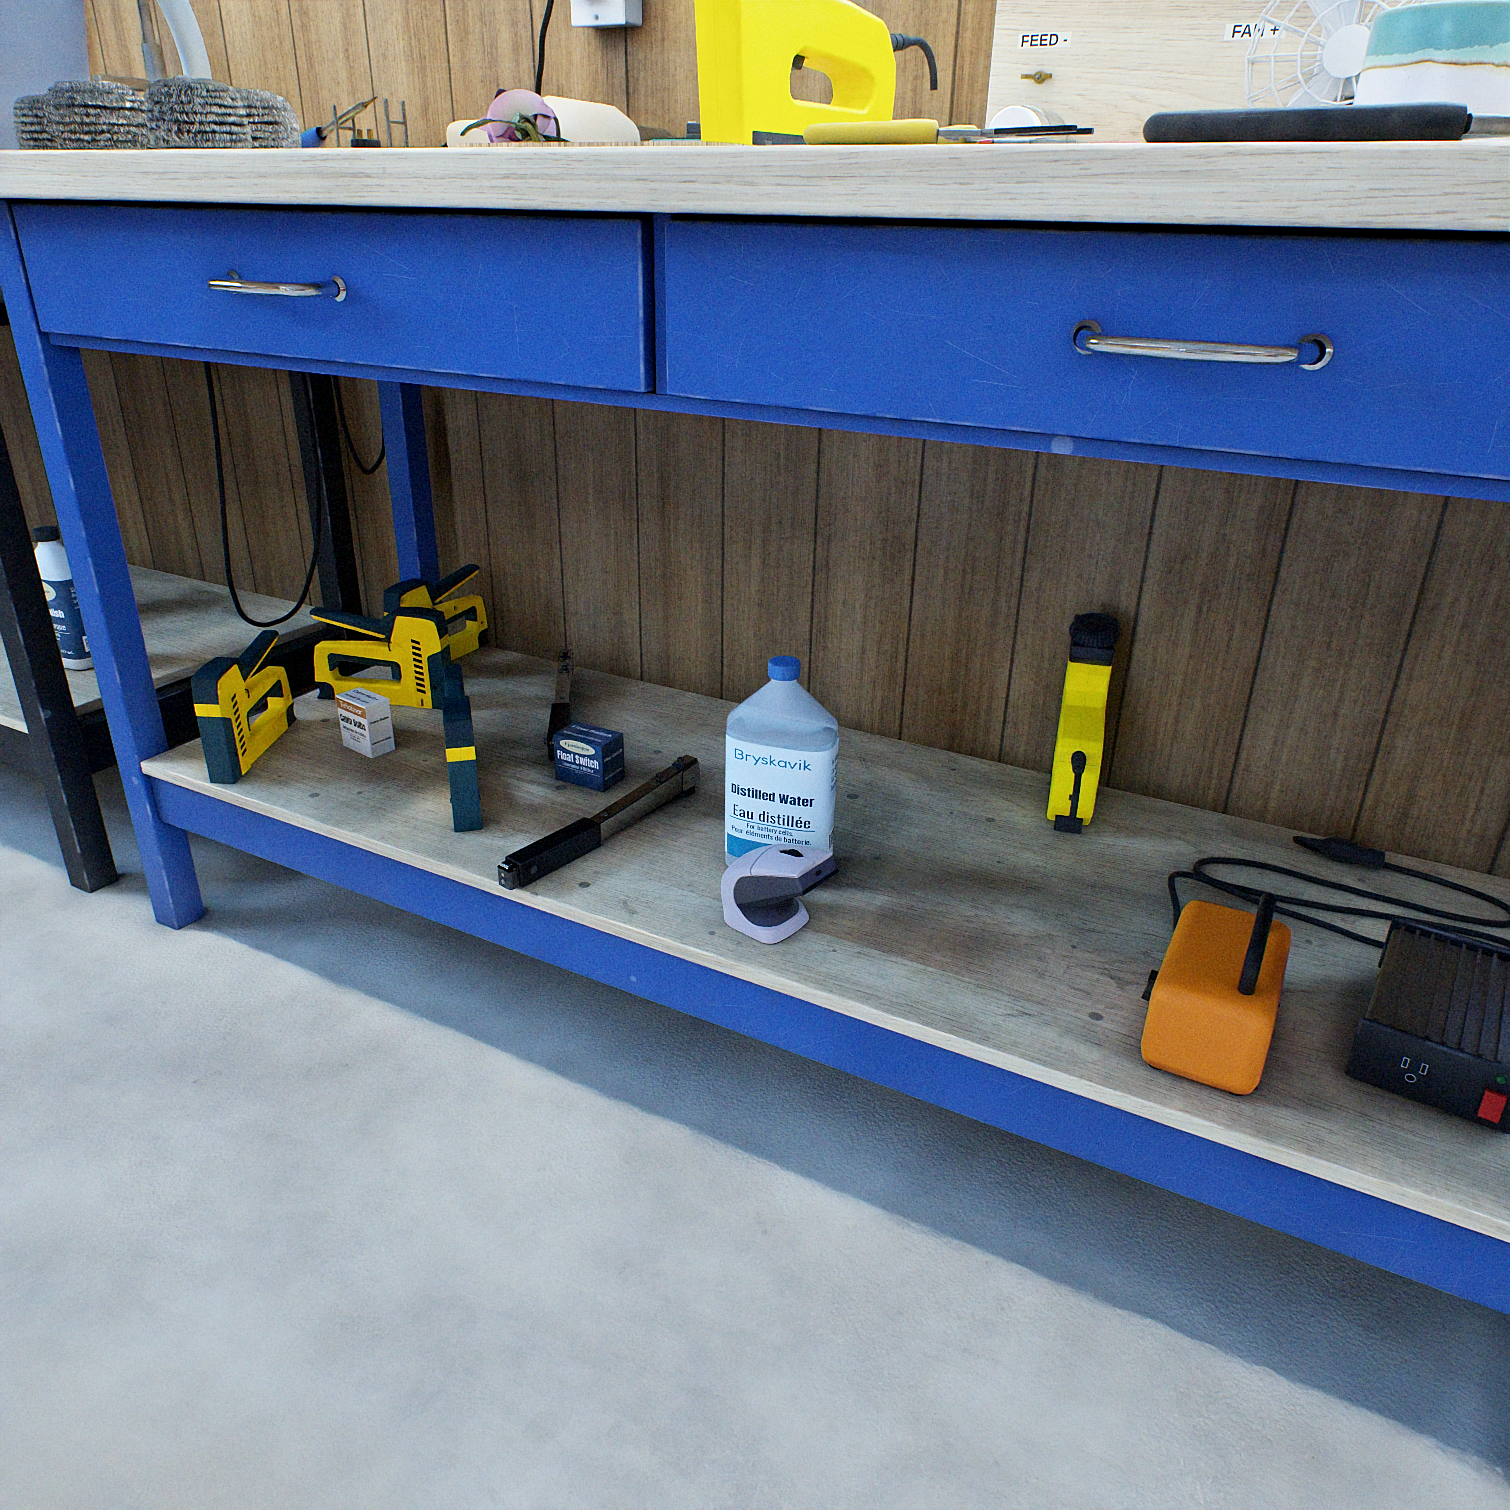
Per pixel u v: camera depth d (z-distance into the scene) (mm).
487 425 1689
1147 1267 1043
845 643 1539
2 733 1536
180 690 1634
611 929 1100
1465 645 1189
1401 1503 854
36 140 1102
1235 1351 966
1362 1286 1029
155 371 1989
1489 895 1160
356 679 1567
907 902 1137
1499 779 1221
